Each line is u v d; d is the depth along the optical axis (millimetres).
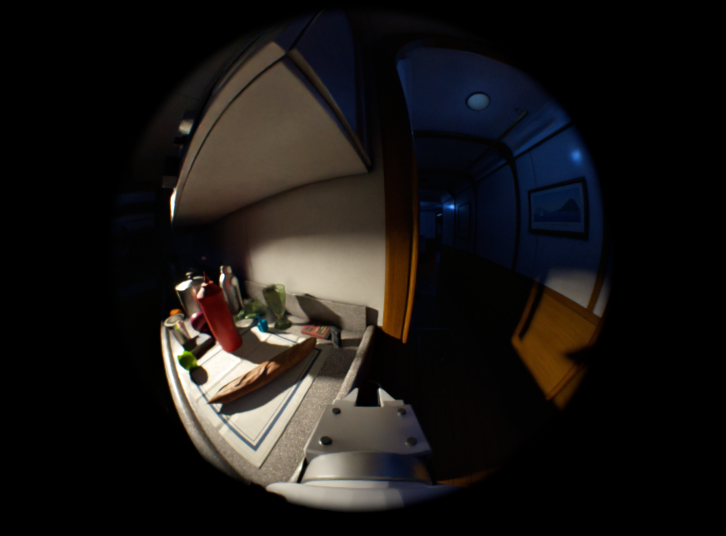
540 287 419
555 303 270
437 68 186
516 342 521
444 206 2667
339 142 169
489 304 1031
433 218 4806
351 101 138
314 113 100
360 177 314
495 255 1009
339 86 95
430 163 1249
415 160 217
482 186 1117
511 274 752
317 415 141
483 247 1246
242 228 501
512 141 422
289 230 410
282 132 121
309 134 139
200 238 823
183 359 104
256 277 526
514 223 701
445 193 2325
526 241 577
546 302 345
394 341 372
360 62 150
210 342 231
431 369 916
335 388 205
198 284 318
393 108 233
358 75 151
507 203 754
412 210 274
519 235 649
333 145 177
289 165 222
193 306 287
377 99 239
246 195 335
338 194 340
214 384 122
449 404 536
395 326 361
